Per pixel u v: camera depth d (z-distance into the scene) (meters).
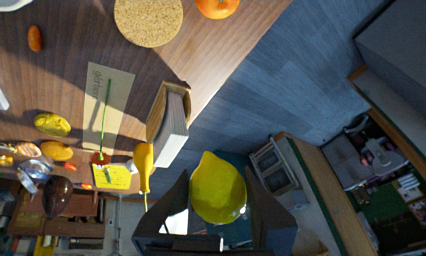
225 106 1.480
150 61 0.293
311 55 1.156
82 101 0.329
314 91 1.482
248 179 0.146
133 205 2.873
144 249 0.106
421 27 0.655
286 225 0.094
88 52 0.254
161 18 0.227
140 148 0.457
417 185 1.516
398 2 0.750
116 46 0.258
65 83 0.288
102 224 2.083
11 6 0.117
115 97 0.339
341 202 1.773
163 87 0.324
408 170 1.714
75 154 0.468
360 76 1.282
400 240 1.603
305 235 1.425
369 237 1.624
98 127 0.398
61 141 0.413
